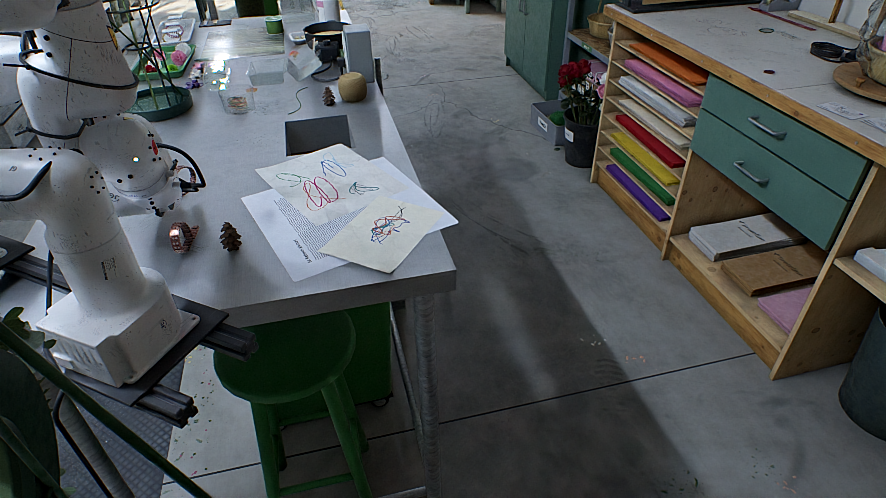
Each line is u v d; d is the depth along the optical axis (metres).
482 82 4.134
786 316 1.886
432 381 1.142
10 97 0.785
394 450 1.683
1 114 2.971
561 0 3.392
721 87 1.854
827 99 1.548
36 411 0.571
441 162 3.144
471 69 4.365
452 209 2.751
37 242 1.023
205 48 1.943
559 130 3.216
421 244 0.998
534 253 2.455
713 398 1.815
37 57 0.659
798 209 1.626
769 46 1.929
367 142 1.330
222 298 0.890
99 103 0.680
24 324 0.591
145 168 0.753
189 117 1.468
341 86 1.498
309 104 1.524
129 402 0.683
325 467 1.641
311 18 2.241
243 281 0.923
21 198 0.586
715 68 1.819
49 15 0.565
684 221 2.292
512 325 2.100
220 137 1.367
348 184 1.169
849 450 1.653
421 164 3.129
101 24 0.649
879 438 1.678
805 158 1.573
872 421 1.668
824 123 1.456
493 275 2.338
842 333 1.802
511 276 2.331
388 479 1.607
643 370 1.915
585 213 2.703
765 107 1.685
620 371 1.913
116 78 0.679
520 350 1.999
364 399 1.714
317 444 1.704
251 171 1.225
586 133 2.913
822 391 1.829
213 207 1.109
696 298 2.203
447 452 1.675
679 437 1.701
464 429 1.738
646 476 1.601
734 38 2.008
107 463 1.066
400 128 3.514
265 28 2.131
